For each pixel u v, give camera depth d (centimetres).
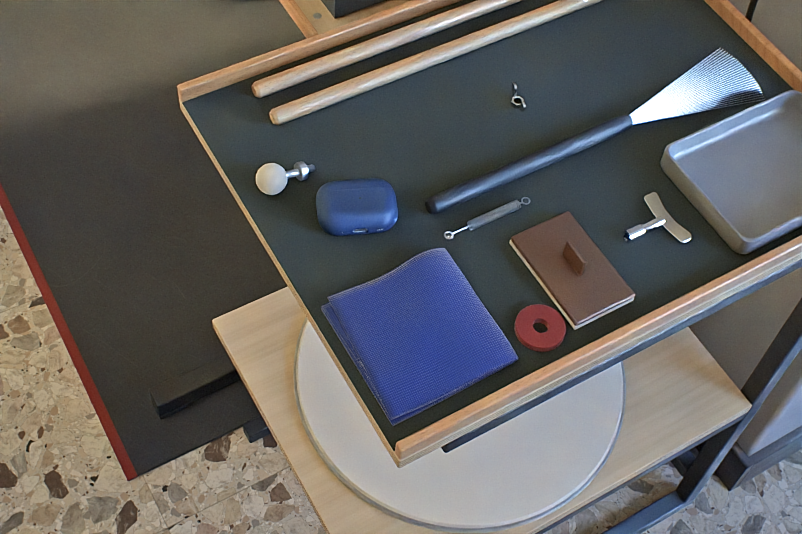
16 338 153.7
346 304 81.9
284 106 91.8
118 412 147.6
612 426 117.3
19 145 172.5
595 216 89.0
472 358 79.6
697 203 89.3
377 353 79.7
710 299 85.4
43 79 180.7
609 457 116.3
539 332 82.4
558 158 91.1
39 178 169.1
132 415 147.5
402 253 85.7
